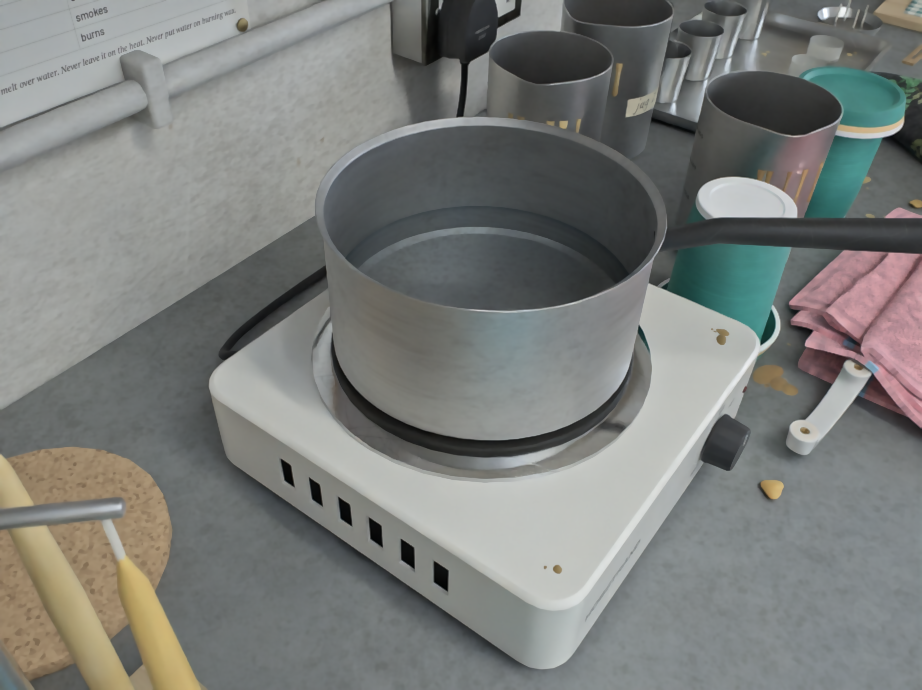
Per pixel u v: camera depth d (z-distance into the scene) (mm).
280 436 454
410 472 437
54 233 537
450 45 704
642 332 519
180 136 586
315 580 468
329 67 678
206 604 455
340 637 443
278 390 478
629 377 480
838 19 1096
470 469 434
